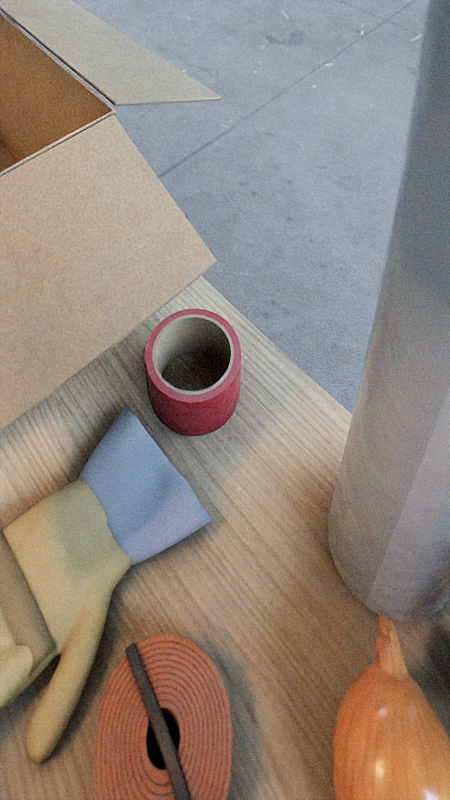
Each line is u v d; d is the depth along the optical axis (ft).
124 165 1.508
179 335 1.758
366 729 0.851
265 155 3.707
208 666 1.030
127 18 5.503
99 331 1.206
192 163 3.672
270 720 1.009
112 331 1.213
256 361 1.773
